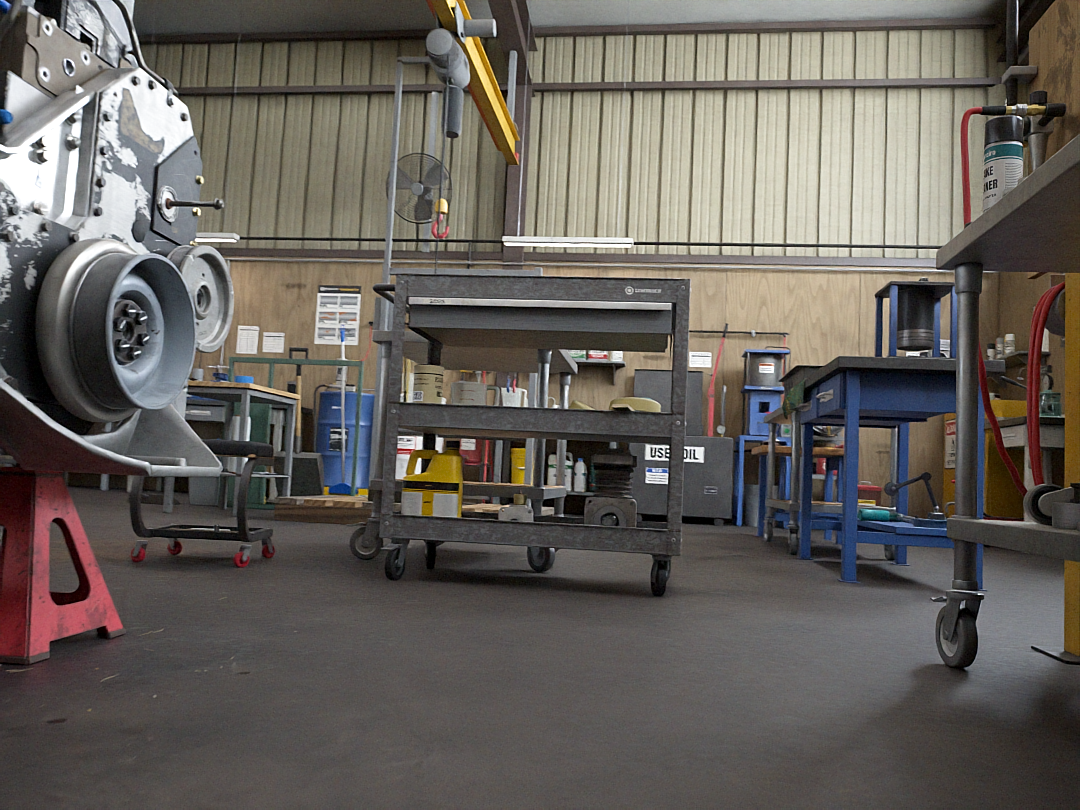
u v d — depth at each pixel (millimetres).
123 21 1643
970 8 8369
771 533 5631
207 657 1550
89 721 1145
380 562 3262
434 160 9012
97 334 1305
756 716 1337
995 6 8317
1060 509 1459
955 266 1835
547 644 1828
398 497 5458
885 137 8604
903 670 1743
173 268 1465
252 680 1403
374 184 9248
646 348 3053
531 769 1044
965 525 1711
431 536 2734
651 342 2917
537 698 1379
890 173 8544
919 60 8628
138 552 2887
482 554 3792
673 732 1229
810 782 1047
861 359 3397
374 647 1709
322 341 8967
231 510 6207
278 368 9007
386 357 3368
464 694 1381
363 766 1025
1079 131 1998
